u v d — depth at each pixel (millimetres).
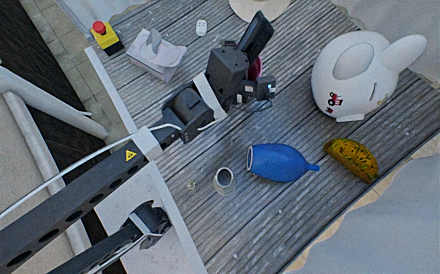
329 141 599
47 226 237
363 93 489
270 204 566
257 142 623
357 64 456
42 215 241
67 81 1631
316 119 639
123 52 748
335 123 632
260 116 650
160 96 688
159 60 651
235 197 575
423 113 630
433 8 590
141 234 522
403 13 636
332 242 498
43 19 1856
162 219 658
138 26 782
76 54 1743
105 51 722
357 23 1150
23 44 1396
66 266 390
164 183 599
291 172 500
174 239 696
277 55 719
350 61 456
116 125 1537
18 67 1155
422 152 1279
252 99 671
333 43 539
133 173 295
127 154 280
